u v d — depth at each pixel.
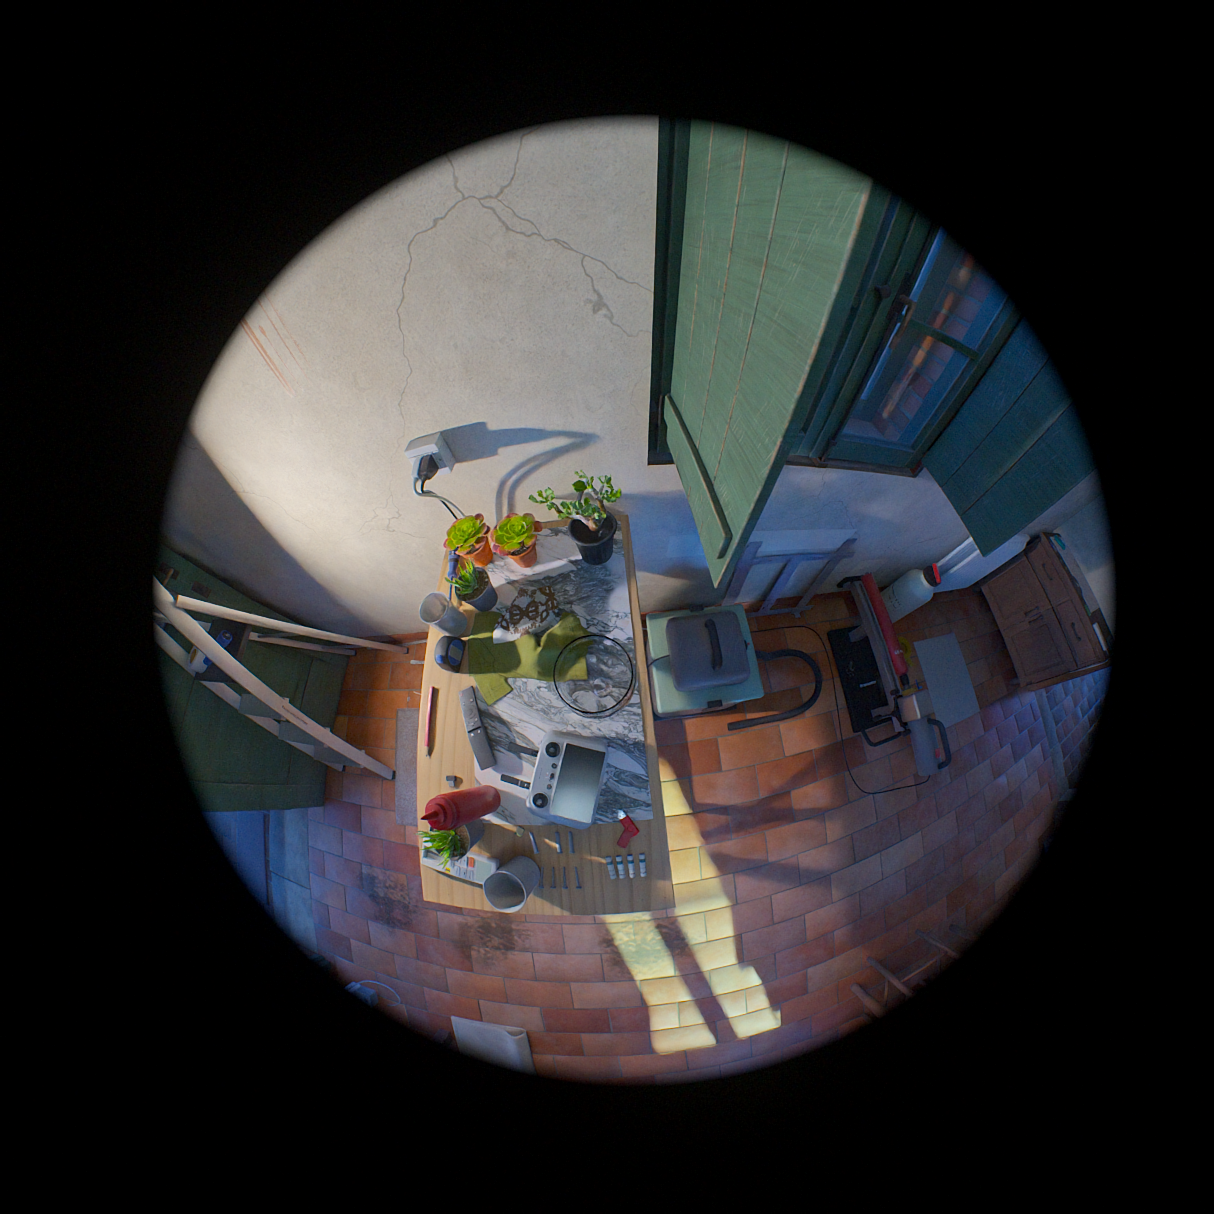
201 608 0.384
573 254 0.279
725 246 0.188
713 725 1.279
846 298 0.112
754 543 0.995
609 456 0.643
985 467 0.445
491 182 0.170
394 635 1.375
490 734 0.530
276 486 0.470
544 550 0.716
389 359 0.348
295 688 0.978
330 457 0.470
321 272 0.184
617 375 0.472
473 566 0.584
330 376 0.328
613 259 0.293
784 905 0.892
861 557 1.166
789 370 0.177
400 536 0.755
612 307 0.360
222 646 0.496
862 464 0.724
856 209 0.067
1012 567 1.214
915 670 1.348
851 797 1.090
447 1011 0.593
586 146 0.150
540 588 0.653
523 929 0.855
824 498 0.814
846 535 1.000
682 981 0.749
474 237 0.229
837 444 0.644
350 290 0.228
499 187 0.178
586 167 0.174
